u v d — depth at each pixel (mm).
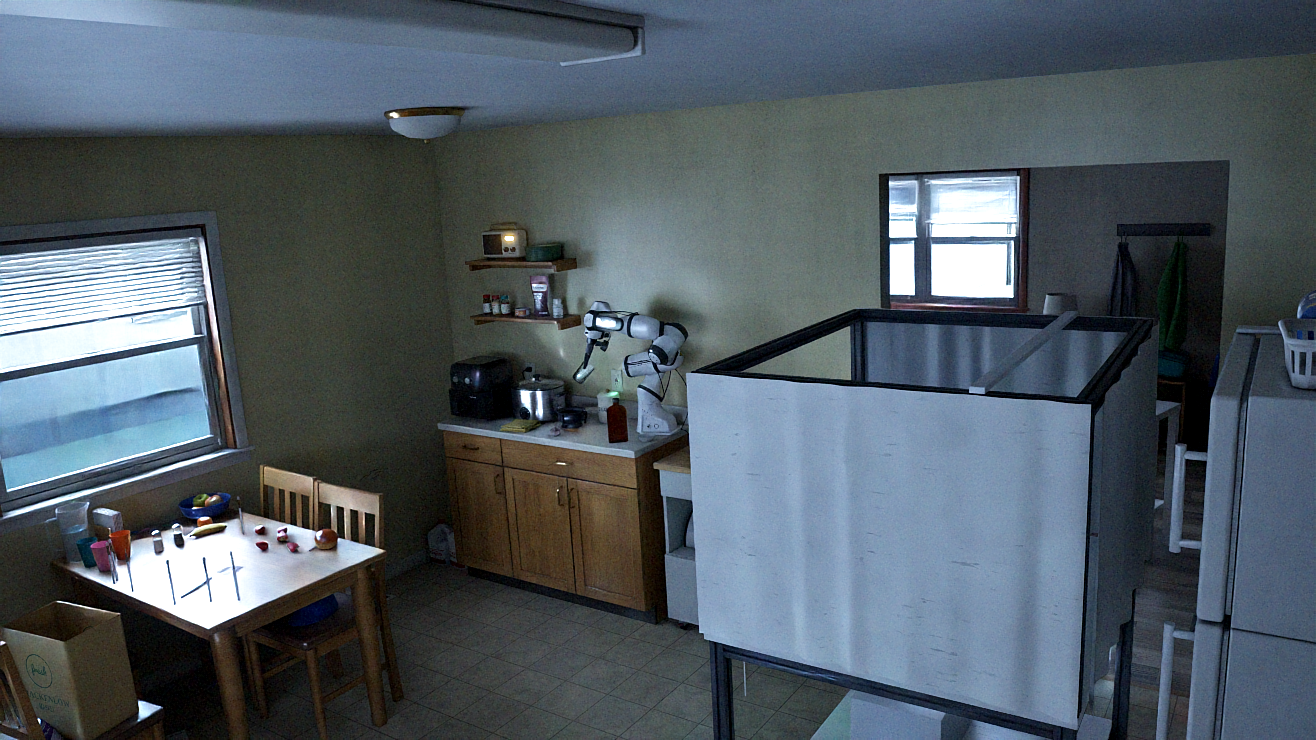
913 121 3847
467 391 5003
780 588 2470
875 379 3478
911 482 2207
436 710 3944
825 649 2429
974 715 2268
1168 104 3326
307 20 1233
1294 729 1828
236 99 2796
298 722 3897
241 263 4441
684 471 4265
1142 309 7046
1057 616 2085
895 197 7967
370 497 3911
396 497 5318
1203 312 6820
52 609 3192
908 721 2983
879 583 2309
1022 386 3189
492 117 4265
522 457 4778
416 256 5328
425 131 3571
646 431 4626
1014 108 3620
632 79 2933
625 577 4557
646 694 3988
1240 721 1883
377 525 3890
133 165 3989
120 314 4007
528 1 1513
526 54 1704
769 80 3212
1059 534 2048
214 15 1154
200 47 1802
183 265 4240
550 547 4801
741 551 2510
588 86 3079
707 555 2577
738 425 2434
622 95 3497
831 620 2408
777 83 3343
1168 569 4867
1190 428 6837
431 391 5486
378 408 5174
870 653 2357
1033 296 7473
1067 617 2068
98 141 3861
